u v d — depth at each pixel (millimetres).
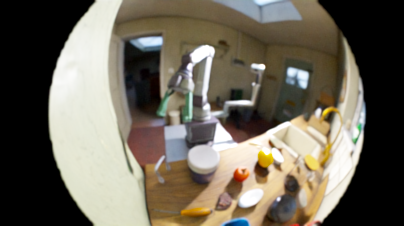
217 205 211
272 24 967
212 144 698
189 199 231
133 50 4082
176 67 1708
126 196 110
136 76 7334
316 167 145
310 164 168
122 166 155
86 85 62
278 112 2323
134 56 6139
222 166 368
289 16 527
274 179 284
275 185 256
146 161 1203
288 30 883
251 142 512
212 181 303
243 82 2463
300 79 1519
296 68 1538
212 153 297
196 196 244
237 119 2316
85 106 64
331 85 715
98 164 73
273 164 359
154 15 965
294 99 1788
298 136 658
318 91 1101
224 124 2391
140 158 1219
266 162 322
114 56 933
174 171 326
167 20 1160
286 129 783
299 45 1174
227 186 284
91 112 81
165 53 1497
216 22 1487
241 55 2078
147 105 3092
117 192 89
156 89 3382
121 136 196
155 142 1611
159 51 6092
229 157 414
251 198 213
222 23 1504
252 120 2682
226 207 204
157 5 678
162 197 218
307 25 390
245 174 278
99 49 70
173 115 1844
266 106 2701
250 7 874
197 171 252
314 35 462
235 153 437
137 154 1271
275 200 164
